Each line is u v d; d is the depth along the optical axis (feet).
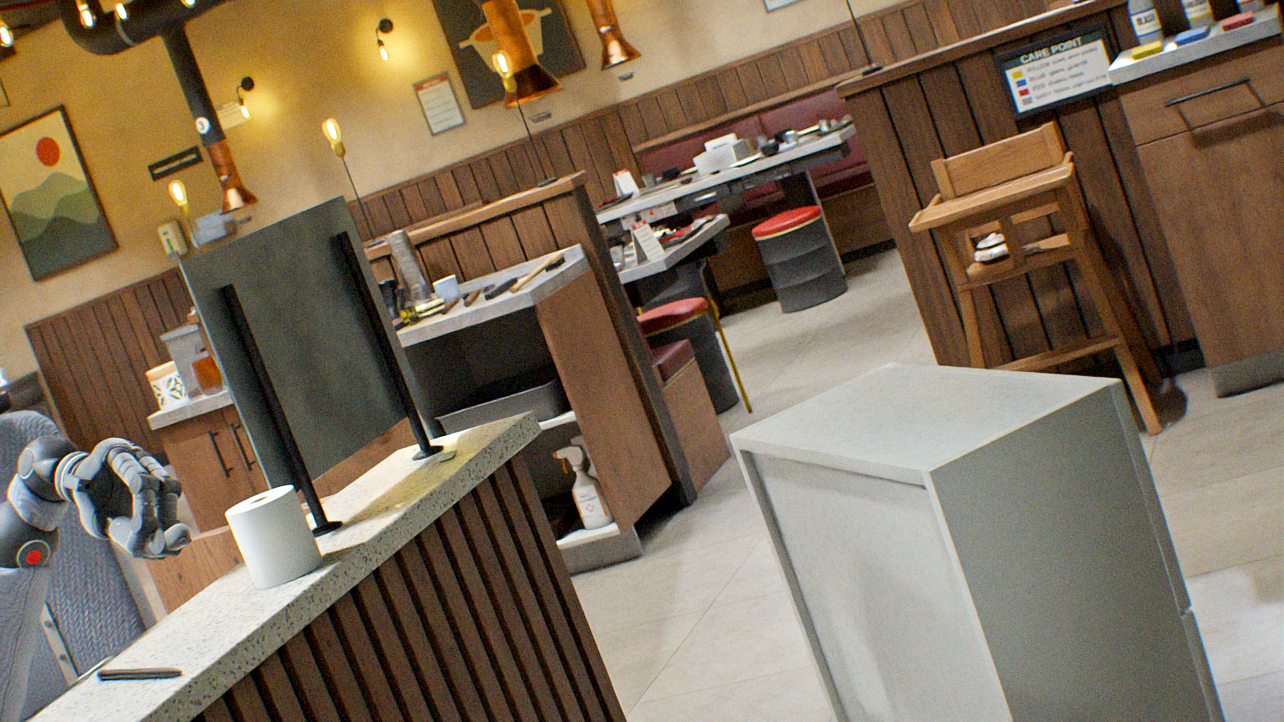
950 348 19.111
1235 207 16.451
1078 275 18.458
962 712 9.693
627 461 19.631
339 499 7.109
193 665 5.328
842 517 10.175
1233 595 12.553
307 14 37.217
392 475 7.196
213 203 39.165
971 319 17.317
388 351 7.271
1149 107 16.464
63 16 35.341
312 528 6.732
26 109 40.109
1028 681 9.021
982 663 9.220
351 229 7.338
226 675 5.323
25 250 41.032
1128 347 18.488
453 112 36.746
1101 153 18.044
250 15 37.646
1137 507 9.178
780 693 14.050
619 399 19.861
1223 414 16.608
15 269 41.394
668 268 23.940
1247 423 16.088
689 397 21.612
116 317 40.761
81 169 39.931
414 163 37.355
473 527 7.008
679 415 21.213
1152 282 18.256
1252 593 12.455
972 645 9.248
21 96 40.061
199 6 34.353
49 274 40.989
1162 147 16.525
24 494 6.963
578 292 19.657
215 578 8.087
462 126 36.786
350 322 7.155
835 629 10.960
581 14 35.329
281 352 6.687
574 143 36.058
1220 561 13.246
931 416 9.793
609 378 19.777
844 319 28.253
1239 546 13.381
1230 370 17.068
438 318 19.318
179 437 20.649
